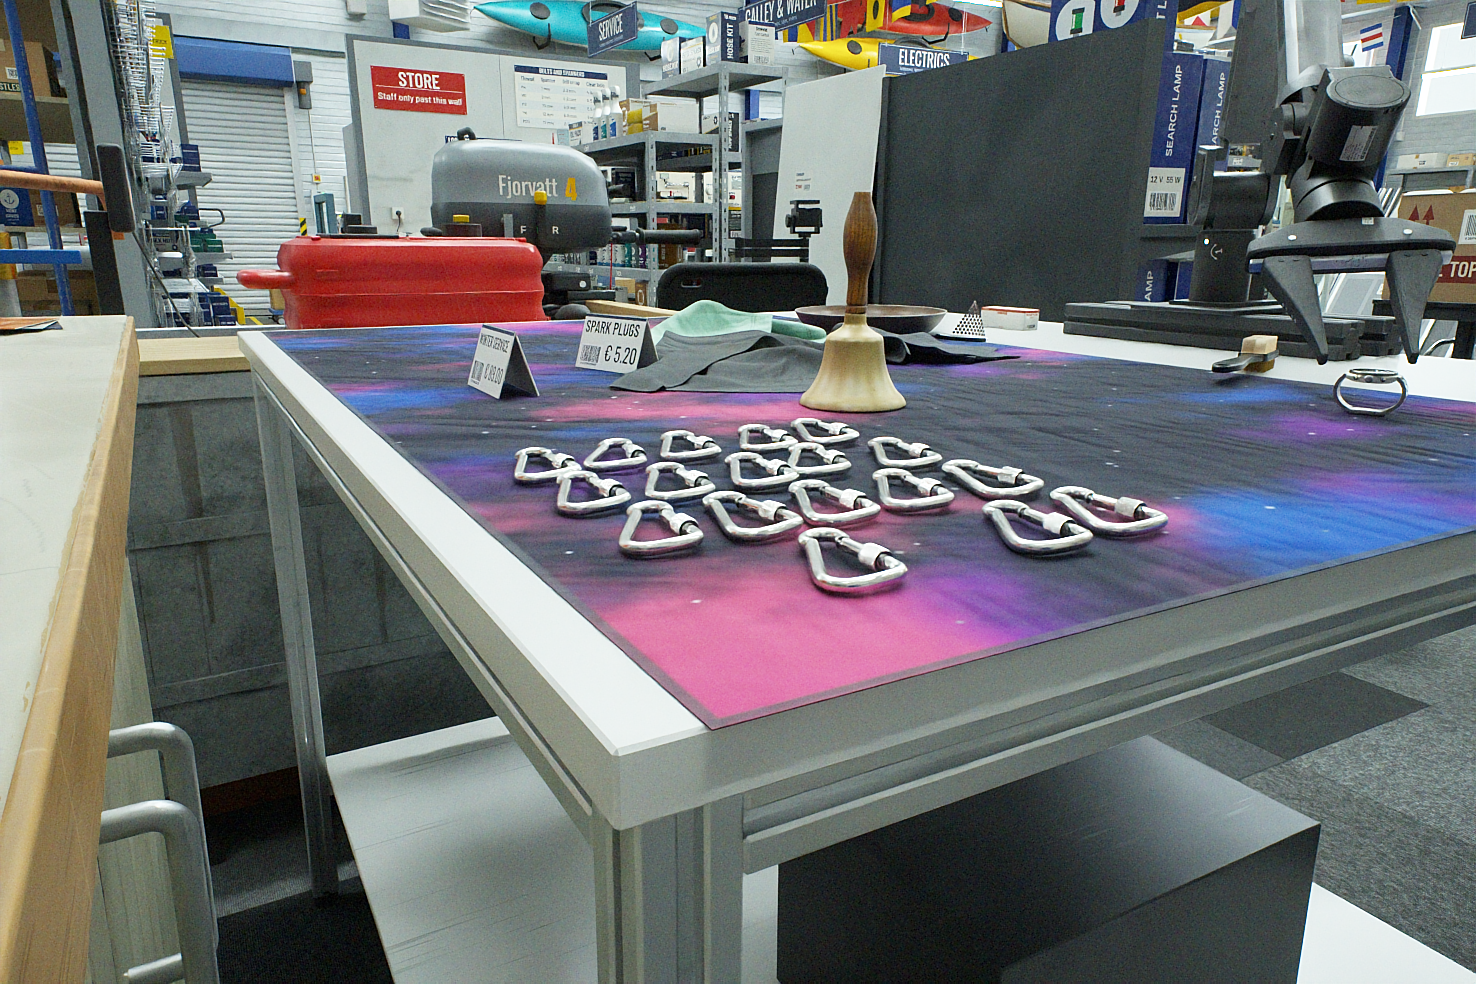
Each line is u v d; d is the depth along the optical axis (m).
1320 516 0.469
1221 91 2.325
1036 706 0.349
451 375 0.928
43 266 6.347
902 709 0.303
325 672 1.618
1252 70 1.110
